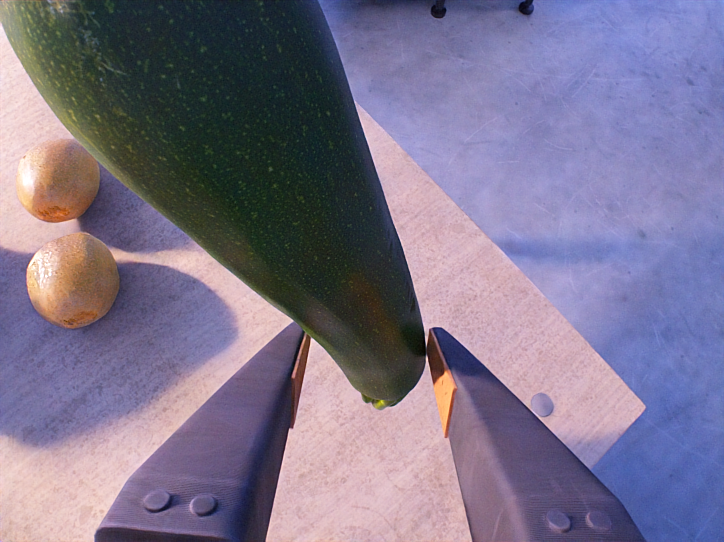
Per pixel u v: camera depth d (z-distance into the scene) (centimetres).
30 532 22.4
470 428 11.2
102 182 29.6
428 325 27.1
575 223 114.8
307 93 7.5
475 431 10.9
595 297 108.1
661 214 116.9
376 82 127.8
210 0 5.7
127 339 26.1
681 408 99.5
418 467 24.4
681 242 114.2
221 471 8.5
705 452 96.3
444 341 16.0
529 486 8.8
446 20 137.6
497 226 113.5
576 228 114.3
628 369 102.3
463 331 27.1
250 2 6.1
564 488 8.7
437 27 136.3
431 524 23.4
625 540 7.5
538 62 133.2
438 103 126.0
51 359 25.5
